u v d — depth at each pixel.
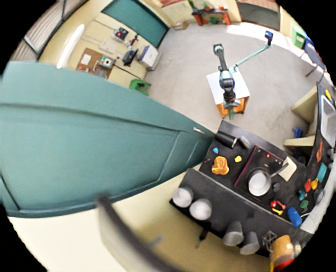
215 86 0.961
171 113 0.419
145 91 2.612
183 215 0.371
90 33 1.031
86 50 1.218
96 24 0.961
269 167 0.493
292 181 0.365
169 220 0.327
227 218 0.272
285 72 0.721
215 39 1.467
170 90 2.139
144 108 0.308
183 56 1.954
